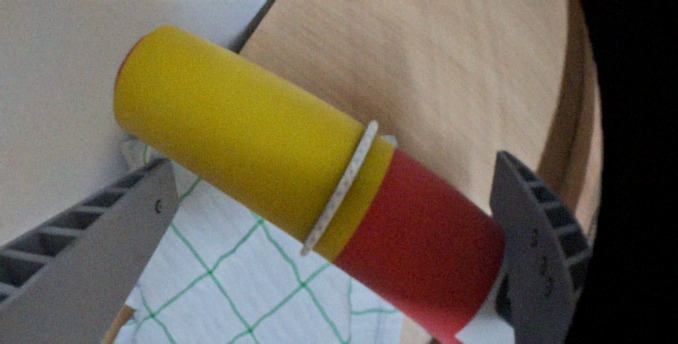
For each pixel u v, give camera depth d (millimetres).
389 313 126
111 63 172
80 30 158
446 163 122
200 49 104
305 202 84
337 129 84
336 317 122
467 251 60
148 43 108
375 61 146
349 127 84
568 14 65
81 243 83
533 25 91
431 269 65
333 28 159
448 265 62
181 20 176
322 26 162
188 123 99
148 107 106
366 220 75
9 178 184
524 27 95
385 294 76
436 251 65
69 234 88
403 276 70
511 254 53
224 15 187
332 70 157
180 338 159
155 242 111
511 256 52
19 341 66
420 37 133
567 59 72
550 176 83
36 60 157
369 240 75
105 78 176
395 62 140
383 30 144
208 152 98
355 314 135
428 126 129
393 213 72
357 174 78
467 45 118
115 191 105
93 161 204
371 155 78
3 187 186
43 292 72
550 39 82
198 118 98
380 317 128
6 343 64
